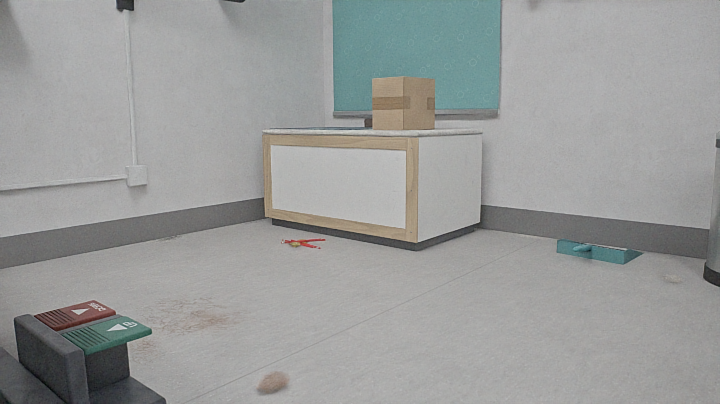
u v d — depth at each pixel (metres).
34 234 1.853
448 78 2.397
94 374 0.910
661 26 1.844
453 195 2.135
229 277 1.687
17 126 1.783
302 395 0.961
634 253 1.859
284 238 2.235
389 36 2.575
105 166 2.036
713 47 1.751
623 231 2.011
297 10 2.718
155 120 2.178
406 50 2.523
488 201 2.370
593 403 0.919
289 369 1.063
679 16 1.804
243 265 1.825
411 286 1.586
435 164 2.009
